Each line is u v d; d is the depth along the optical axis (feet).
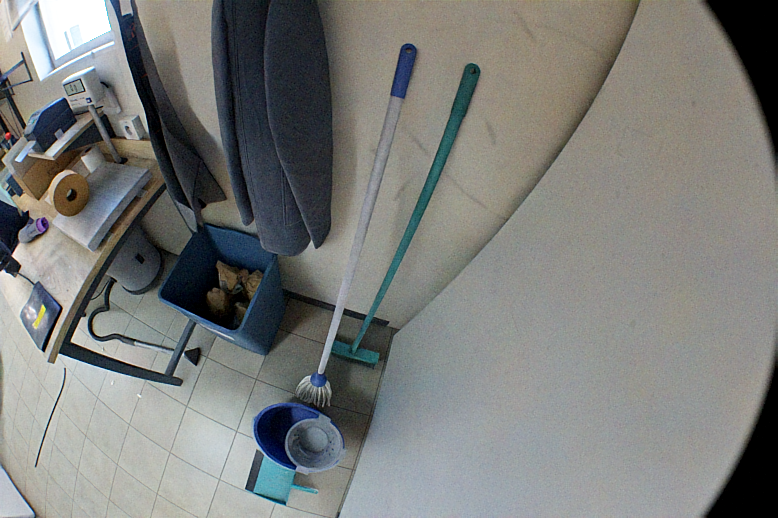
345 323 4.556
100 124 1.796
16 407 2.202
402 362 3.298
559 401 0.691
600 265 0.697
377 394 3.934
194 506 2.535
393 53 1.127
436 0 0.790
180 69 1.442
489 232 2.015
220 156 2.206
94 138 1.906
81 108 1.883
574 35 0.589
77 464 2.239
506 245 1.586
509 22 0.733
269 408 2.995
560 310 0.894
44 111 1.221
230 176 1.605
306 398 3.614
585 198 0.841
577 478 0.394
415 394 2.379
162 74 1.488
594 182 0.777
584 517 0.248
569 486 0.402
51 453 2.081
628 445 0.278
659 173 0.383
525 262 1.302
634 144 0.498
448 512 0.929
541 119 1.092
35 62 1.118
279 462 2.616
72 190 1.647
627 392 0.387
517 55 0.864
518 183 1.526
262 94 1.121
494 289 1.604
